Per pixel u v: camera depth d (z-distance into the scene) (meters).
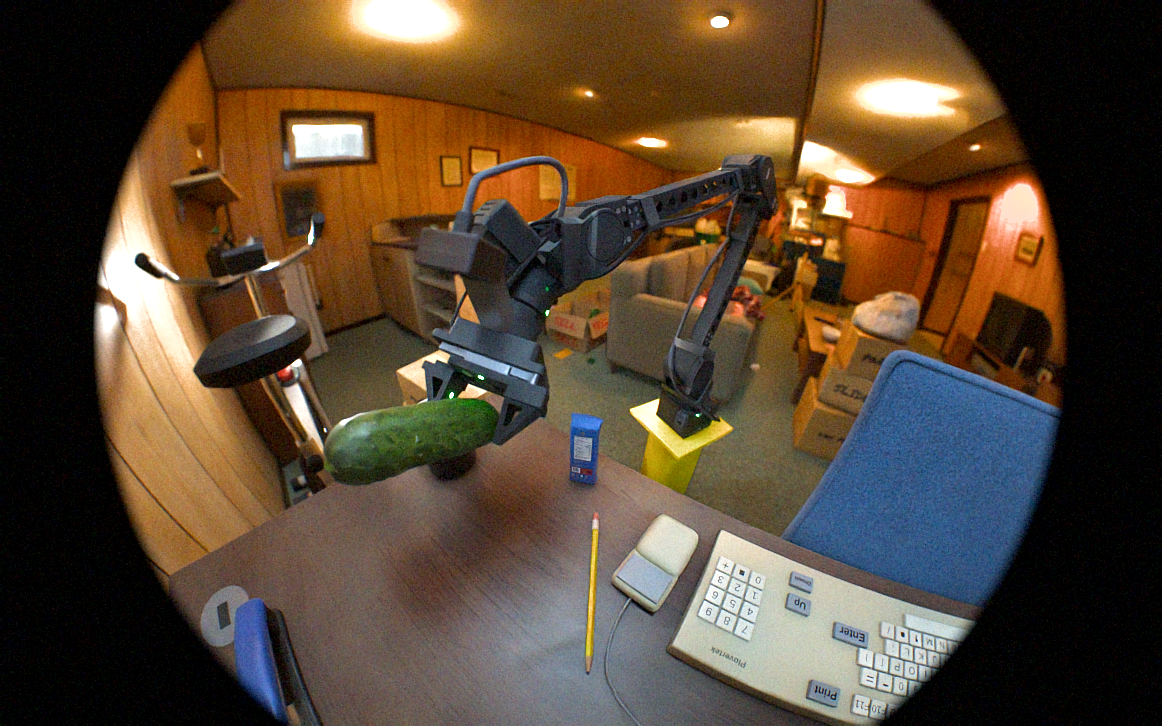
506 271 0.243
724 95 2.286
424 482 0.354
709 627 0.188
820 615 0.177
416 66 1.737
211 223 0.988
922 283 3.074
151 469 0.215
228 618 0.124
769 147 3.791
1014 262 1.207
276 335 0.381
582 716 0.138
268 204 1.678
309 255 2.106
